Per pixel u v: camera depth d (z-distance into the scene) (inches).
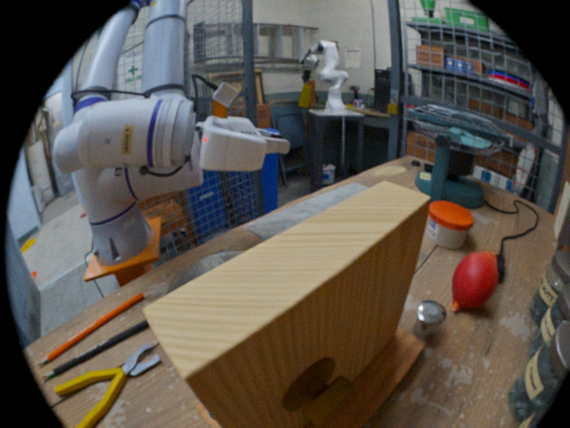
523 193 39.80
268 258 5.27
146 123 10.70
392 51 30.88
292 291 4.51
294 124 113.05
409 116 25.13
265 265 5.09
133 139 10.73
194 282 4.72
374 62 90.84
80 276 70.45
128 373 9.55
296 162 127.08
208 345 3.59
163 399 9.03
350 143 121.90
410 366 9.65
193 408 8.89
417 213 7.01
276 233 19.33
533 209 22.93
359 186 26.19
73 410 7.11
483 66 56.06
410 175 29.64
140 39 56.69
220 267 5.07
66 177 151.66
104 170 18.82
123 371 9.41
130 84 60.73
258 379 4.42
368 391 8.92
